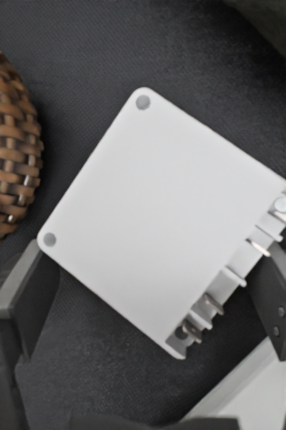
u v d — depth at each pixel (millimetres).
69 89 135
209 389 126
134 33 130
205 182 90
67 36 135
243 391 104
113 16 131
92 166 96
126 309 95
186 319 100
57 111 137
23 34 139
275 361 101
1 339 73
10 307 79
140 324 94
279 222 95
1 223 106
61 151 137
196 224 91
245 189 88
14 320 81
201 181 90
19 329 83
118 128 95
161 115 92
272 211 90
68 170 136
